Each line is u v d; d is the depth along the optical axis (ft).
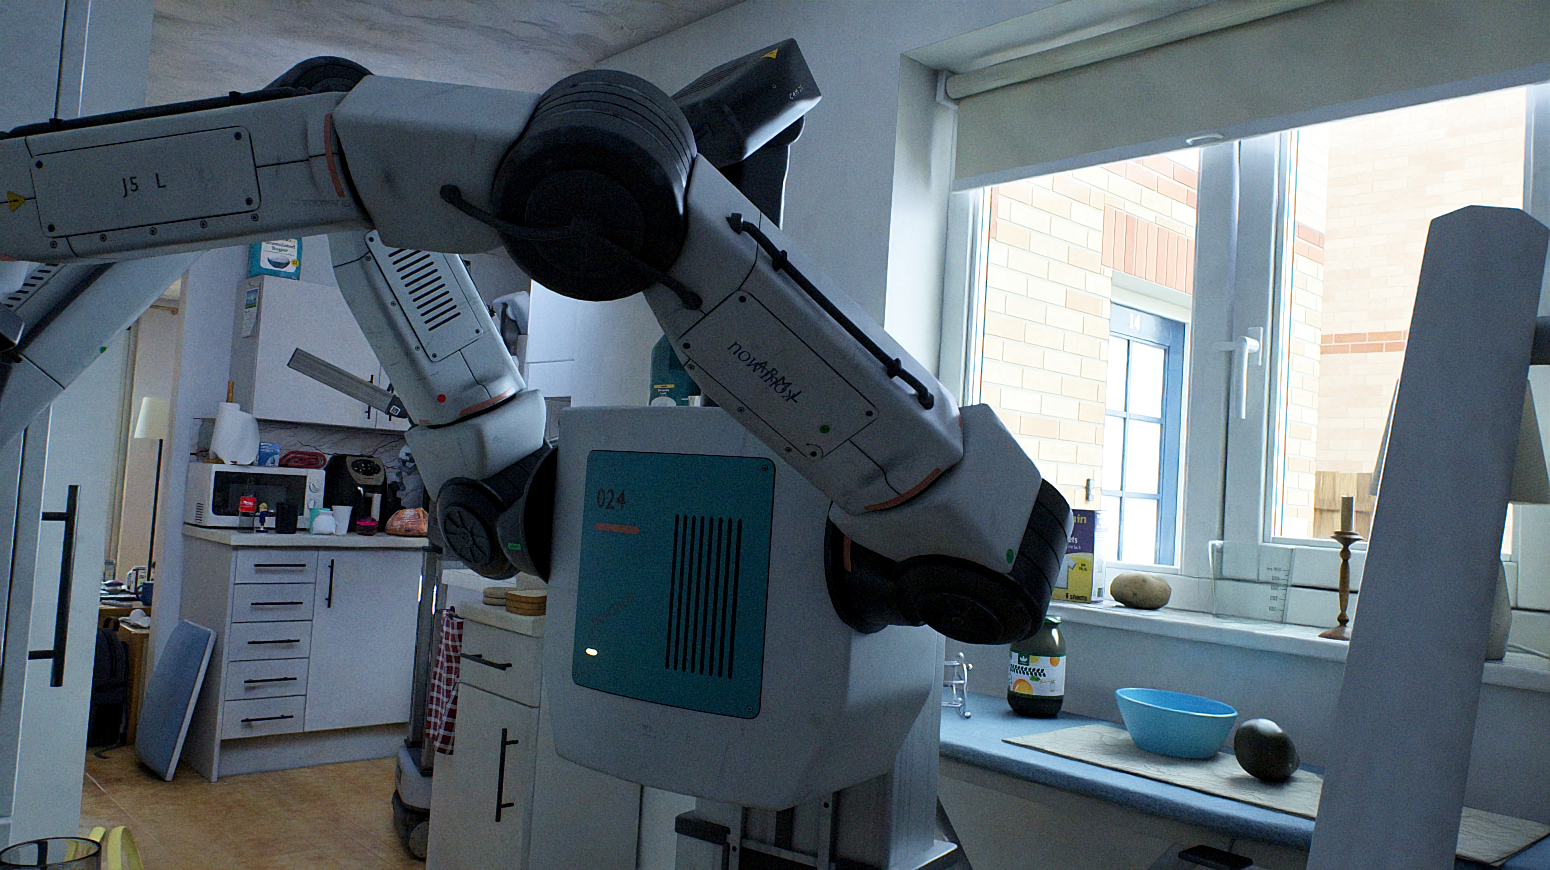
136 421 25.724
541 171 1.954
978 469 2.398
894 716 2.992
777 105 2.949
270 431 16.013
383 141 1.989
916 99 7.108
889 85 7.053
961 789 6.230
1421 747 0.444
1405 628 0.463
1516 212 0.516
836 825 3.342
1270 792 4.163
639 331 8.797
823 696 2.725
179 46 9.801
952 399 2.500
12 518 3.281
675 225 2.014
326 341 15.465
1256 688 5.095
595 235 1.984
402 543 15.216
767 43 7.947
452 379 3.294
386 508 16.131
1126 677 5.563
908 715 3.070
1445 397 0.494
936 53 6.965
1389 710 0.453
